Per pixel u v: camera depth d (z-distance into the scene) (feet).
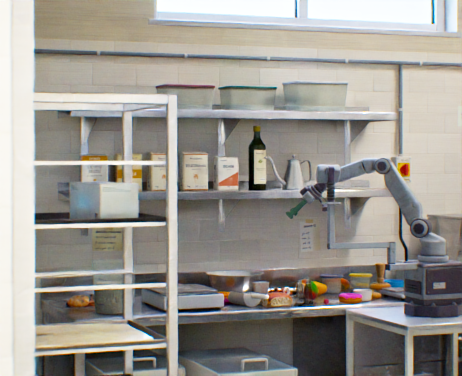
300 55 18.204
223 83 17.747
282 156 18.118
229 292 16.506
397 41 18.820
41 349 9.546
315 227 18.329
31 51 5.131
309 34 18.255
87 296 15.928
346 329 15.926
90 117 16.553
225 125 17.545
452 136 19.214
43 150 16.763
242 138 17.871
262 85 17.979
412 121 18.939
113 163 9.708
